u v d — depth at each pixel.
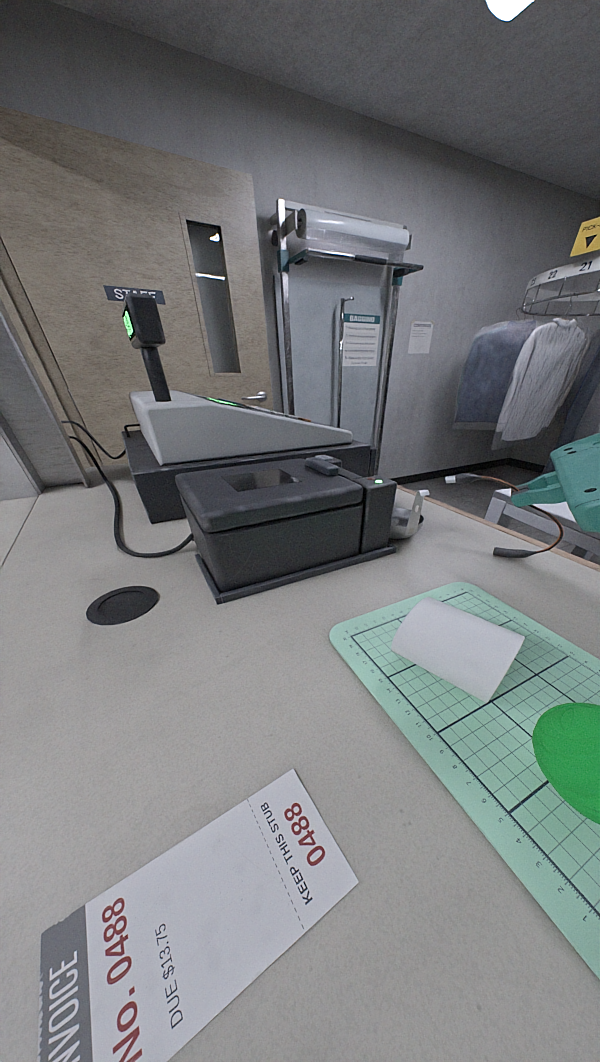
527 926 0.140
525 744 0.205
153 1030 0.119
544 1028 0.119
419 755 0.202
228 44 1.169
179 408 0.449
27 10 1.020
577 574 0.377
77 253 1.233
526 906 0.146
